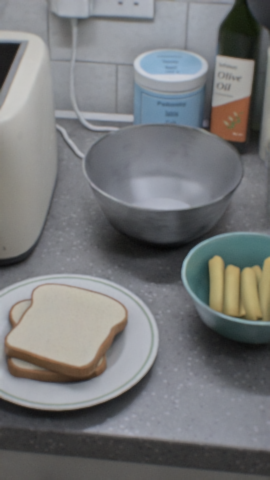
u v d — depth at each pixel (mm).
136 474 844
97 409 806
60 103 1260
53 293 888
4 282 955
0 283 954
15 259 970
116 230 1037
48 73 1018
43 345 828
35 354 815
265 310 859
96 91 1240
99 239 1022
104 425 790
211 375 843
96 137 1219
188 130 1063
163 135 1072
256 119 1239
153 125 1067
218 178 1046
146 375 842
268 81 1100
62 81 1236
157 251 1004
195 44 1176
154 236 960
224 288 885
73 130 1234
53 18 1176
